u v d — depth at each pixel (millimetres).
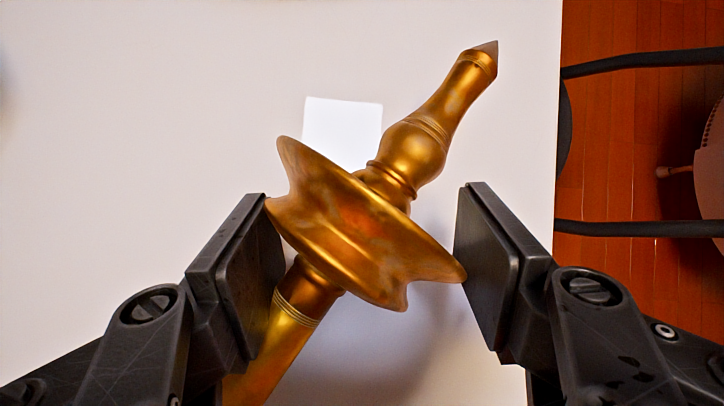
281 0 139
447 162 141
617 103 917
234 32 136
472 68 99
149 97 132
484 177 142
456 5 145
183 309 56
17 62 129
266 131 135
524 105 146
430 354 136
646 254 899
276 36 138
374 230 71
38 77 129
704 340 50
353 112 139
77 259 127
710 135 736
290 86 137
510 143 144
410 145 92
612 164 905
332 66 139
